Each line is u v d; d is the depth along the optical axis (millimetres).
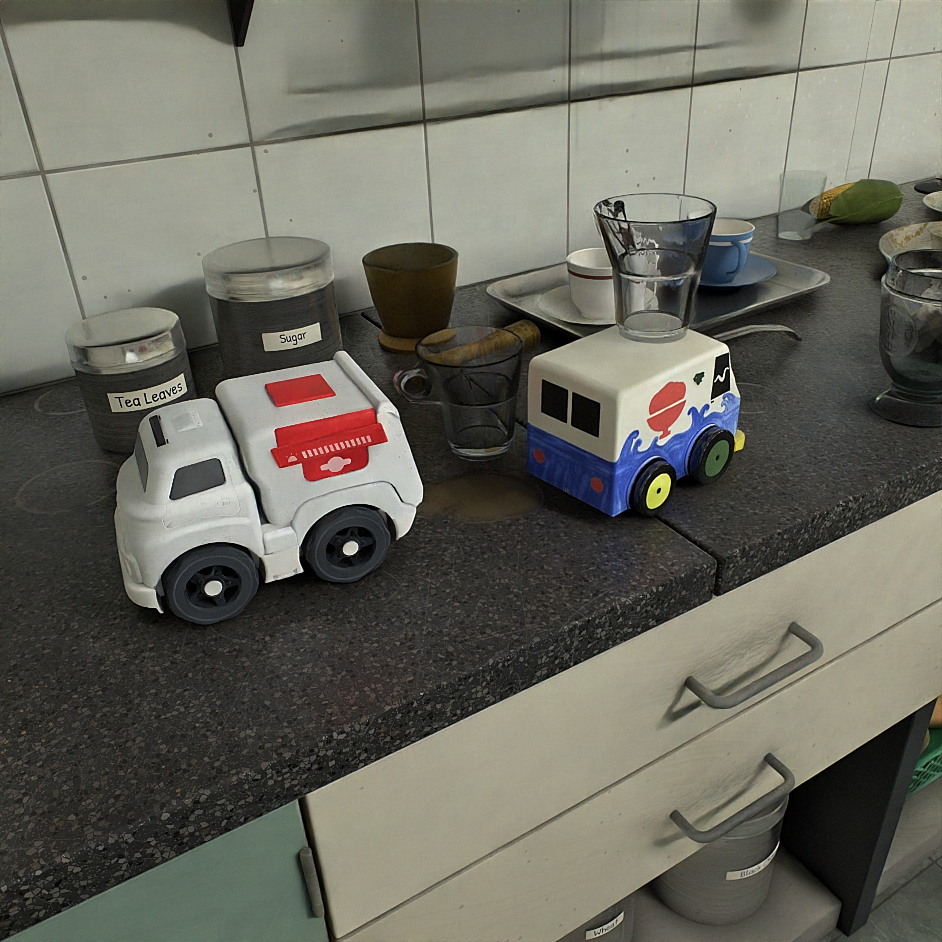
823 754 824
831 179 1349
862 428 721
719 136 1194
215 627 535
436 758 527
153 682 495
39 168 791
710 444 631
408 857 554
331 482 528
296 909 518
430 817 548
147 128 823
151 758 447
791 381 805
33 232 810
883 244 1103
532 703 553
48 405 828
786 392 785
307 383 546
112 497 675
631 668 595
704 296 1011
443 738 522
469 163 1014
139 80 803
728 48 1139
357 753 471
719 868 1076
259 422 504
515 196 1065
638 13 1047
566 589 553
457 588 558
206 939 488
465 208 1036
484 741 544
